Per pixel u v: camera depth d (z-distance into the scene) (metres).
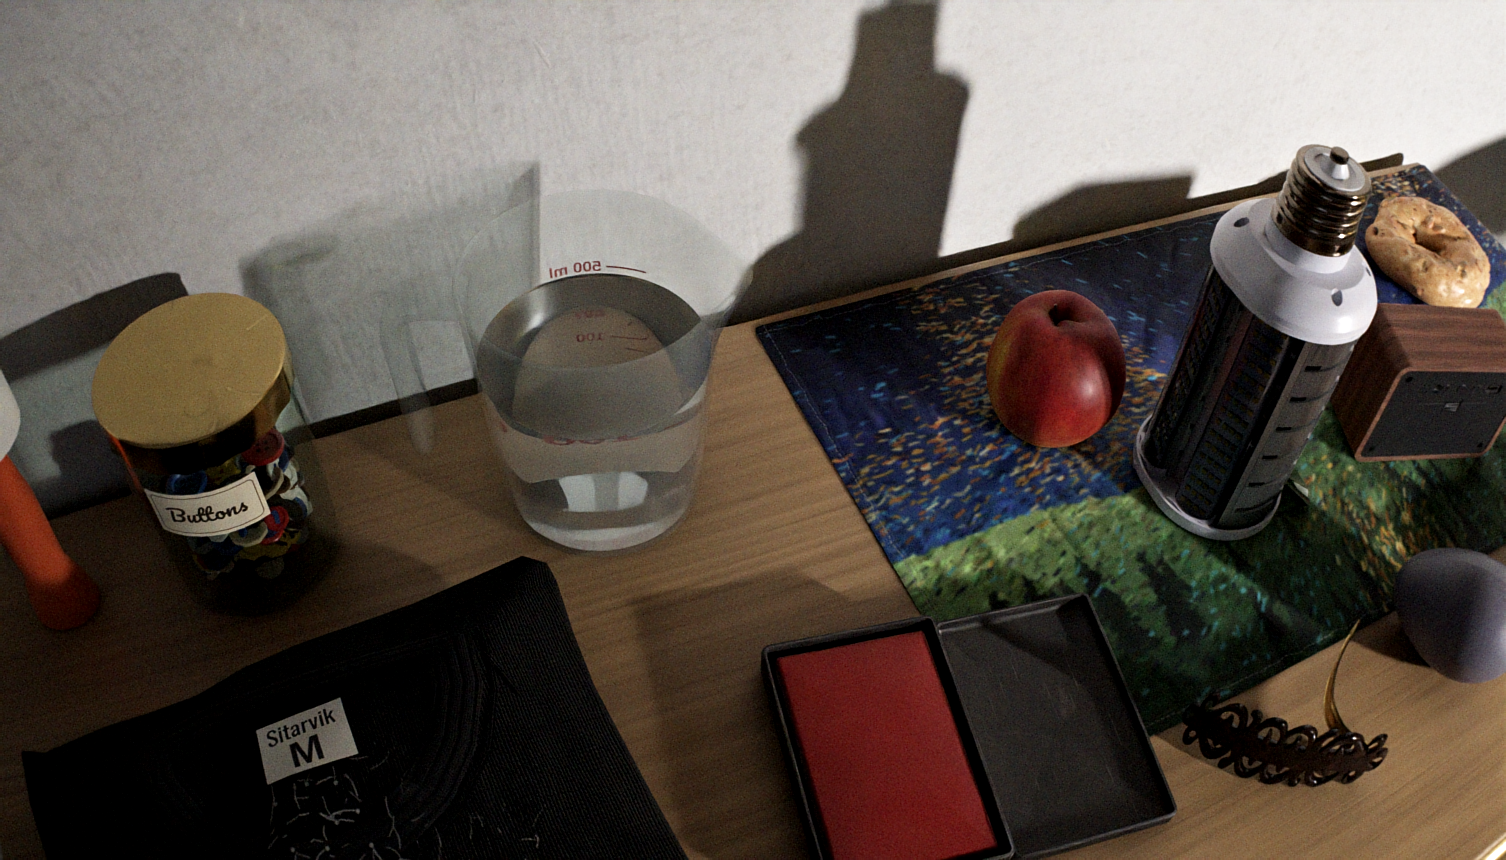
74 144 0.429
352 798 0.393
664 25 0.506
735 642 0.514
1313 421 0.501
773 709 0.484
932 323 0.639
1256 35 0.642
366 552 0.538
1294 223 0.445
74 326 0.490
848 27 0.542
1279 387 0.488
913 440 0.587
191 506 0.450
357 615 0.516
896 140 0.606
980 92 0.602
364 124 0.484
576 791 0.412
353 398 0.592
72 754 0.412
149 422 0.431
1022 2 0.567
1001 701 0.492
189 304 0.472
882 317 0.641
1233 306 0.489
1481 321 0.556
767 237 0.622
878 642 0.498
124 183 0.453
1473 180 0.858
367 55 0.461
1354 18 0.661
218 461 0.437
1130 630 0.519
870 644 0.497
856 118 0.585
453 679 0.426
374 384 0.591
